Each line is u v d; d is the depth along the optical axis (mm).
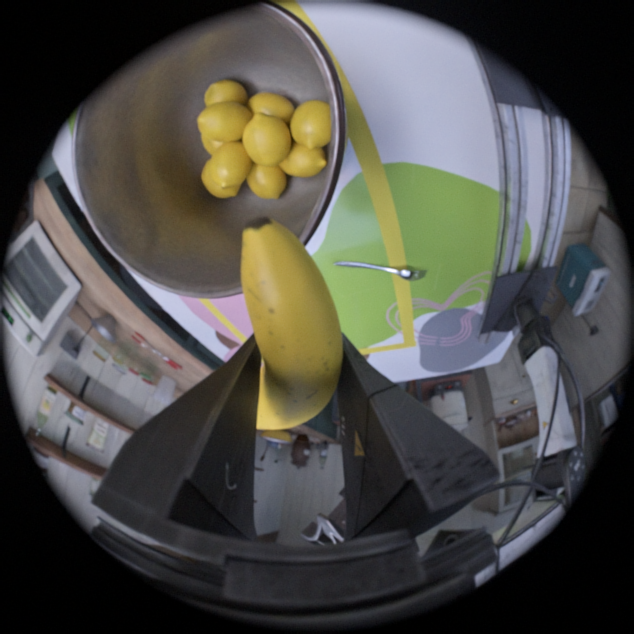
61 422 346
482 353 579
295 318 51
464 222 286
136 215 153
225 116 132
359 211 314
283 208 274
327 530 93
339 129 66
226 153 172
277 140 162
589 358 734
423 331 526
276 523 1487
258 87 154
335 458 1925
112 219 123
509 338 501
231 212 271
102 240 115
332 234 354
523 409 1102
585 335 815
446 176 236
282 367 62
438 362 643
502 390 1311
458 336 524
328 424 1913
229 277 172
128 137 96
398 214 306
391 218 313
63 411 380
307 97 167
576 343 958
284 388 71
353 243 363
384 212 308
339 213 322
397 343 580
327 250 381
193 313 591
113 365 566
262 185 232
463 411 1374
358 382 61
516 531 68
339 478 1750
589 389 670
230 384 54
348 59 124
